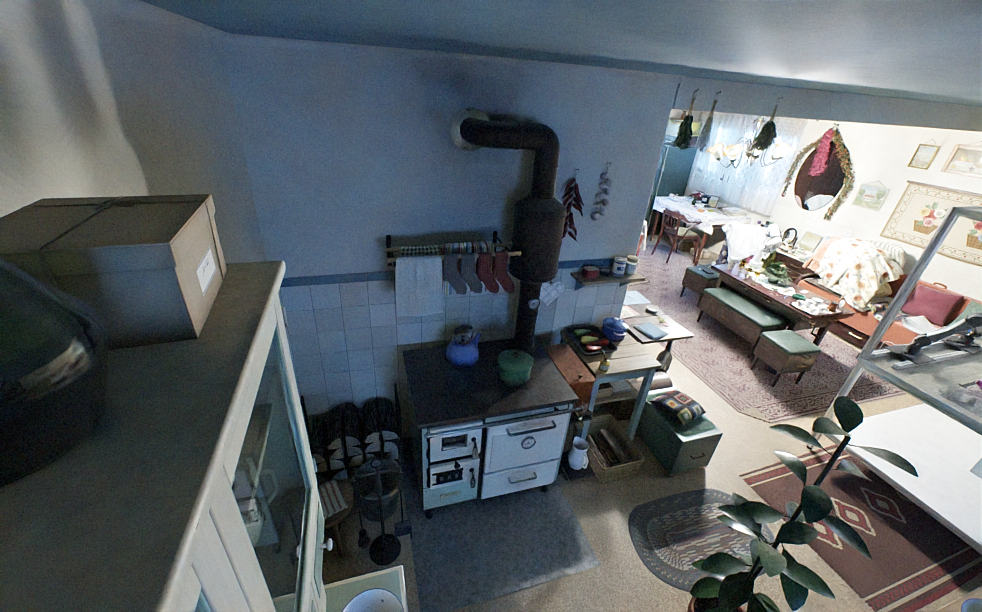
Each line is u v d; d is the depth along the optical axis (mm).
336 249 2124
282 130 1797
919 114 2842
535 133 1870
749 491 2666
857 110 2668
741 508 1443
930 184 4166
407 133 1954
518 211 2070
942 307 3996
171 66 1126
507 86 1980
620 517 2446
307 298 2194
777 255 5393
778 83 2179
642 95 2197
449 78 1890
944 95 2092
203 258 575
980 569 2296
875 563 2292
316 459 2314
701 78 2250
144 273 462
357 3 765
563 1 627
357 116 1857
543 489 2559
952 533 2490
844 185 4925
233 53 1620
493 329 2657
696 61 1376
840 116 2652
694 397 3478
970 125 3044
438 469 2101
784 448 3022
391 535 2251
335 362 2434
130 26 929
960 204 3980
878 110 2719
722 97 2340
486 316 2592
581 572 2150
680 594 2084
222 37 1579
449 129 2000
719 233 6747
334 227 2067
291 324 2238
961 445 2855
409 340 2510
